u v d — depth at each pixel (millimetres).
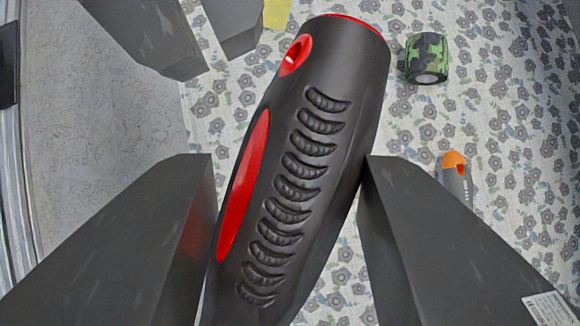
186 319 72
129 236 69
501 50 413
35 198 393
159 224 72
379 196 83
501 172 397
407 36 414
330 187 87
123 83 408
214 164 397
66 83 408
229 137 400
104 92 407
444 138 401
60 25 417
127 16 80
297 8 417
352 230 390
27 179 385
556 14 421
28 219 378
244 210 89
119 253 65
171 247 67
